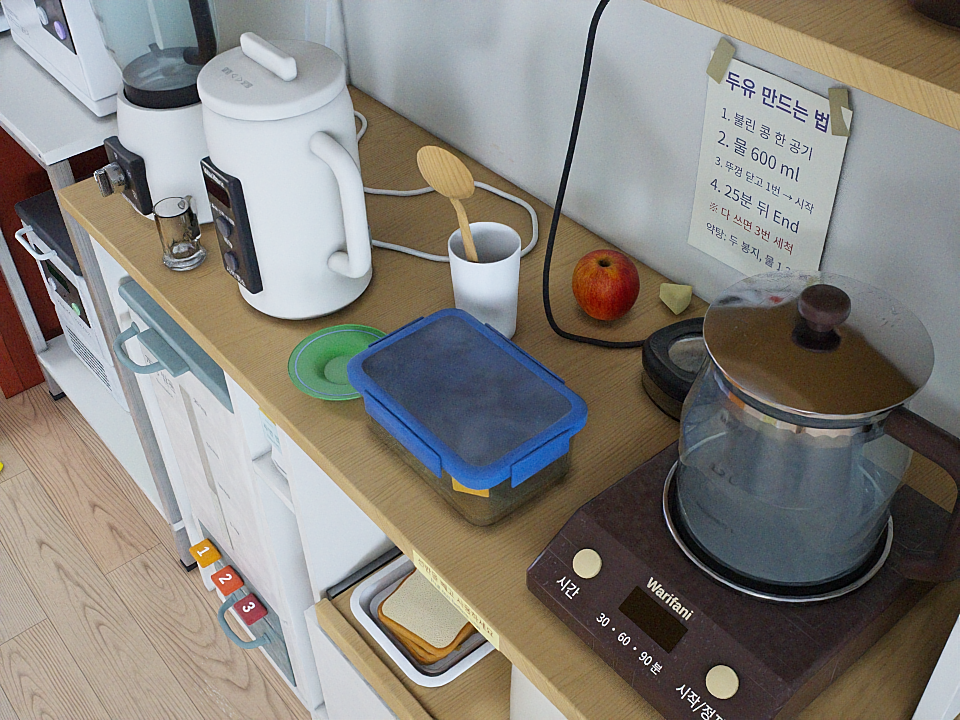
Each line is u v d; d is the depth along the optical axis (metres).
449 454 0.856
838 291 0.686
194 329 1.112
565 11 1.085
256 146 0.969
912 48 0.553
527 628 0.826
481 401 0.909
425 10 1.278
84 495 2.039
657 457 0.871
